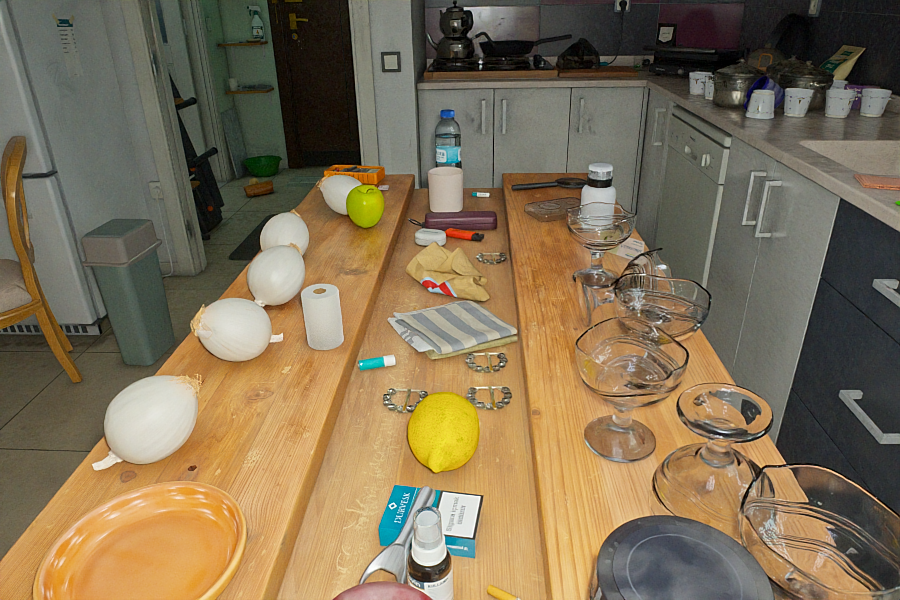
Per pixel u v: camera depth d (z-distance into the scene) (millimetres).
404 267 1148
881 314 1153
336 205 1276
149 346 2363
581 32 3224
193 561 501
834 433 1309
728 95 2030
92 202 2512
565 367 767
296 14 4591
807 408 1425
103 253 2171
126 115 2828
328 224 1267
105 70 2588
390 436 710
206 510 549
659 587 345
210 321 741
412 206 1475
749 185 1646
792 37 2599
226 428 673
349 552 562
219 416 693
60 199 2314
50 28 2241
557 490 578
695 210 2171
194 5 4215
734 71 2002
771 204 1603
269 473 608
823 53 2399
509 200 1384
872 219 1179
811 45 2488
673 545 372
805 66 1980
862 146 1602
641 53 3254
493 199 1510
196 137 4574
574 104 2820
